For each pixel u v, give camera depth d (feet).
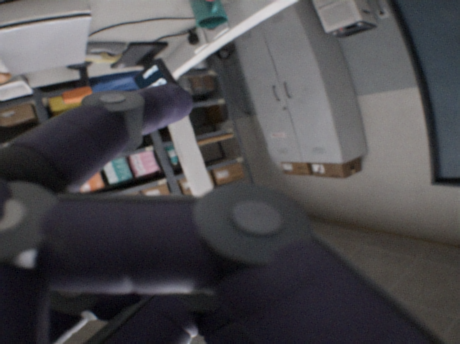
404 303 4.806
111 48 2.207
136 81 3.099
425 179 6.198
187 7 1.837
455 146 5.423
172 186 8.278
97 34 1.930
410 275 5.735
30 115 6.003
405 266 6.187
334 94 6.424
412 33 4.981
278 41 6.607
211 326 0.206
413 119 5.873
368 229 8.424
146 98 0.261
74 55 1.746
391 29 5.132
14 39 1.124
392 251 7.118
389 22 5.058
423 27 4.657
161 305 0.206
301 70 6.501
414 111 5.758
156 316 0.195
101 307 0.197
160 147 7.975
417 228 6.852
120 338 0.170
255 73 7.970
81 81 2.561
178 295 0.220
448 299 4.340
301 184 10.583
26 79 2.415
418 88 5.379
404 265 6.247
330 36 6.318
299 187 10.756
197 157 3.868
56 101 6.311
